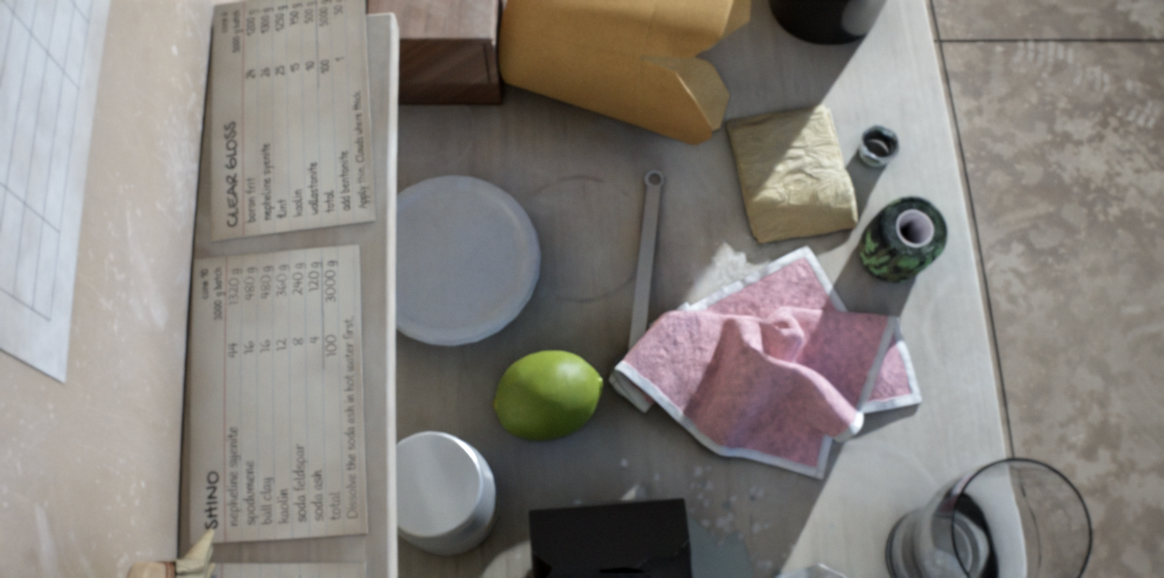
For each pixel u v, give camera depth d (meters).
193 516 0.428
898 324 0.729
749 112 0.794
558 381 0.669
